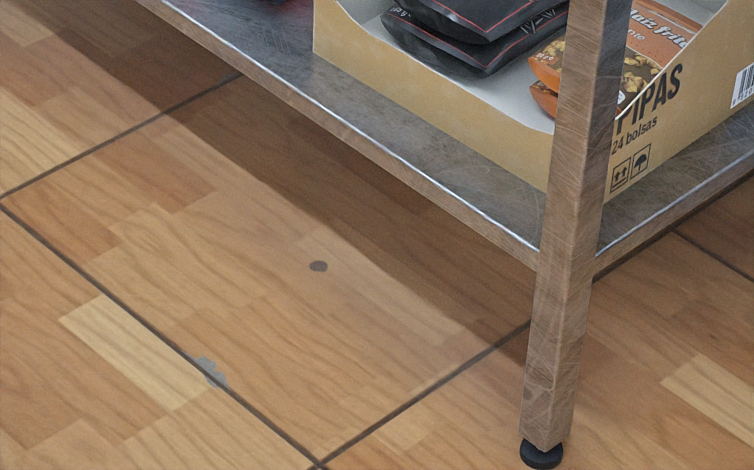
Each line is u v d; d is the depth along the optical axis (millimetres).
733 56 1621
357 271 1839
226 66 2073
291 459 1658
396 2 1694
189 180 1930
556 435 1637
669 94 1568
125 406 1698
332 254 1856
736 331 1797
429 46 1685
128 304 1794
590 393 1730
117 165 1944
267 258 1848
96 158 1951
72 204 1896
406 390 1724
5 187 1912
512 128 1577
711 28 1568
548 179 1483
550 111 1644
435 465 1659
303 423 1690
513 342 1775
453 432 1689
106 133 1981
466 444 1679
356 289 1820
